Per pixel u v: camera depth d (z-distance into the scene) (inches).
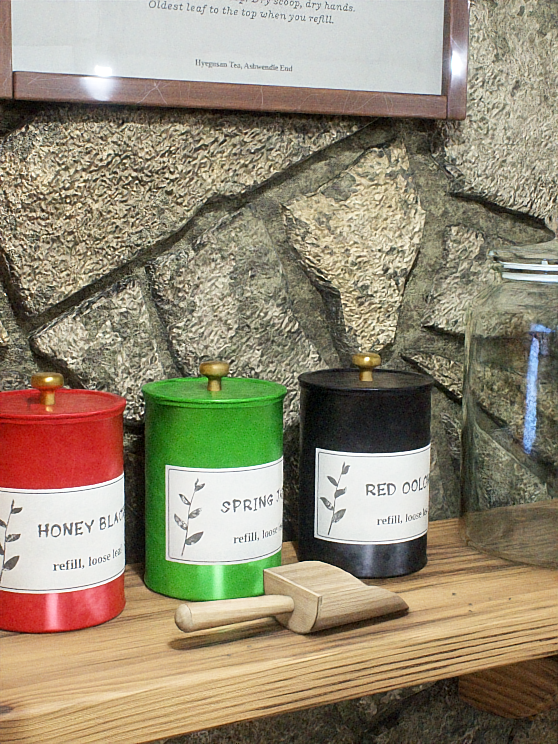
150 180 39.98
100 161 38.87
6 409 34.42
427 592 38.15
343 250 43.97
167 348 42.13
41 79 36.62
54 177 38.24
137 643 33.59
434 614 36.18
